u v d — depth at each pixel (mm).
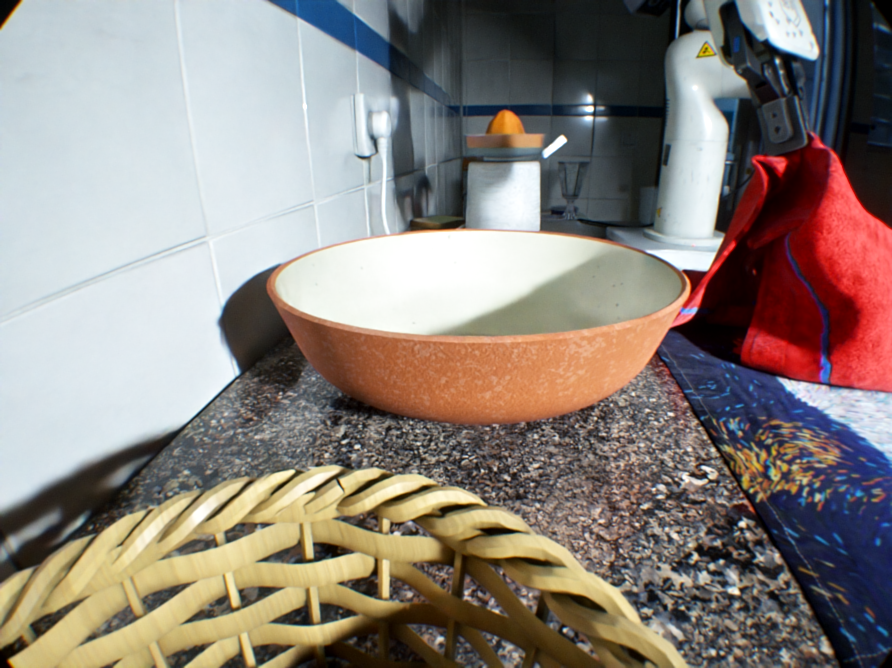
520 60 2081
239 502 130
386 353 207
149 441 265
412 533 207
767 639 150
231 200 345
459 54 2047
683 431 275
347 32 577
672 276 294
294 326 243
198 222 306
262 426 288
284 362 374
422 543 134
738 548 191
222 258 337
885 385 291
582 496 227
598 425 284
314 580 139
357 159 649
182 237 290
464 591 178
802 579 171
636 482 235
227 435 279
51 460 196
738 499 219
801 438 261
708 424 279
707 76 614
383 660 141
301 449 266
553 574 105
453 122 1883
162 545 121
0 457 169
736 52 313
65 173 198
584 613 97
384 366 214
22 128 171
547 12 1986
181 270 291
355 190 650
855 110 1951
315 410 305
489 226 809
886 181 2052
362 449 265
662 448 261
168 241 277
